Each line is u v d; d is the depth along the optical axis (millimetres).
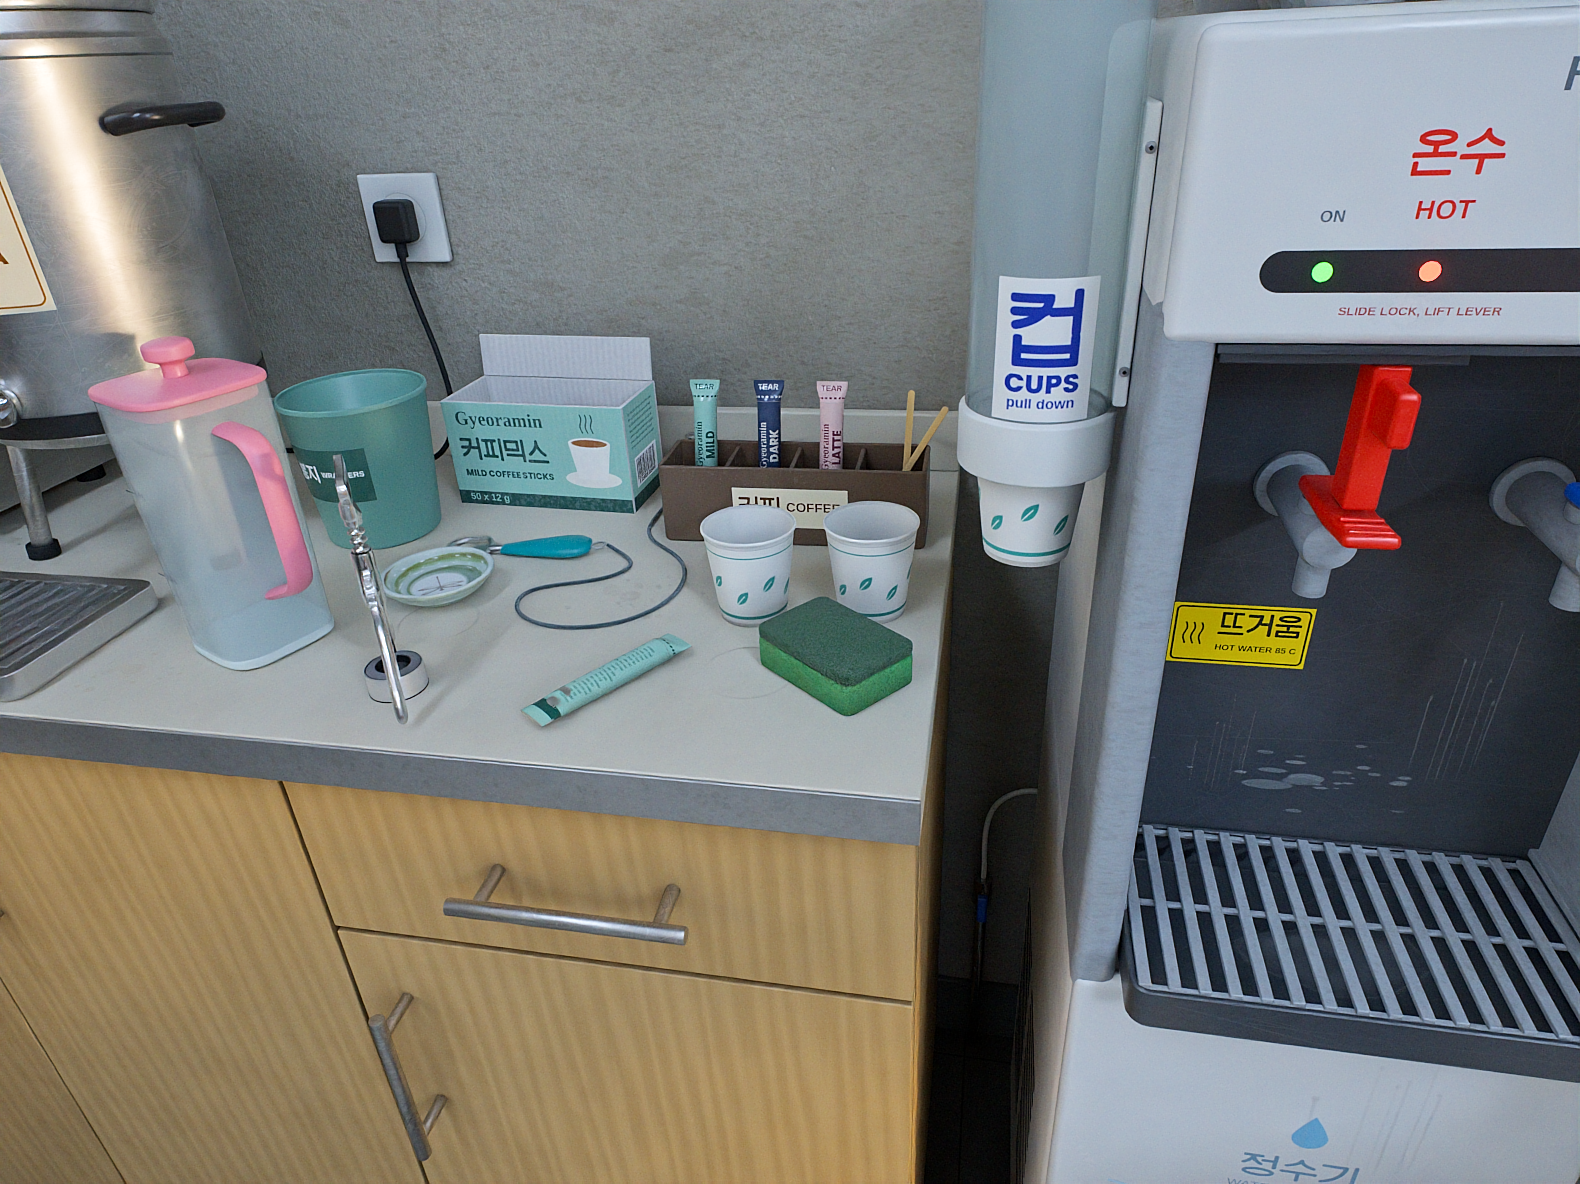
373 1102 933
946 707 1137
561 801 667
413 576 883
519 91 982
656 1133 868
